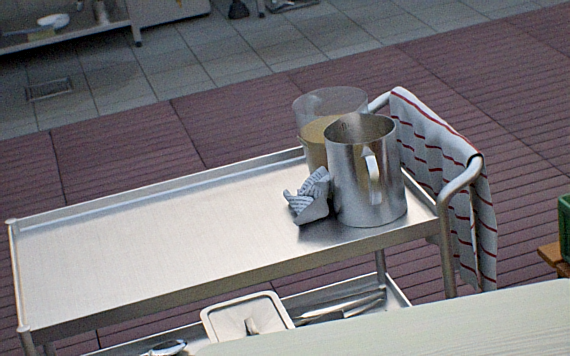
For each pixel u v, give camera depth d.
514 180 4.169
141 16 6.580
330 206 2.232
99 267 2.151
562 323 1.625
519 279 3.548
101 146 5.111
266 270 2.012
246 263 2.076
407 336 1.656
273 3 6.660
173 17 6.635
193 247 2.165
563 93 4.834
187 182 2.416
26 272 2.180
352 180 2.092
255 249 2.119
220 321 2.417
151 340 2.542
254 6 6.756
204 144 4.946
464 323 1.664
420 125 2.308
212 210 2.298
